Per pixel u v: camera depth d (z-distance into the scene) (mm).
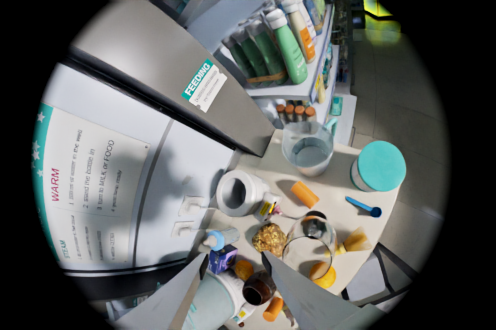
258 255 332
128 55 95
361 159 177
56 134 78
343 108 693
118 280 202
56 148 83
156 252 338
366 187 180
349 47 800
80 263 117
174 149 302
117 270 215
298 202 318
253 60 240
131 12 60
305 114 398
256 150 401
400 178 120
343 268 186
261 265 313
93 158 153
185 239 431
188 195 378
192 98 198
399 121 609
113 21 51
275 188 372
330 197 270
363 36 858
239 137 323
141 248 288
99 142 156
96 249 165
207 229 471
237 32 178
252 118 334
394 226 493
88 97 115
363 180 170
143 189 265
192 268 72
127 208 234
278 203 323
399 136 604
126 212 233
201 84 198
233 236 408
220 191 335
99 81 117
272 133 439
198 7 102
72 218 118
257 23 148
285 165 374
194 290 55
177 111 259
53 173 82
